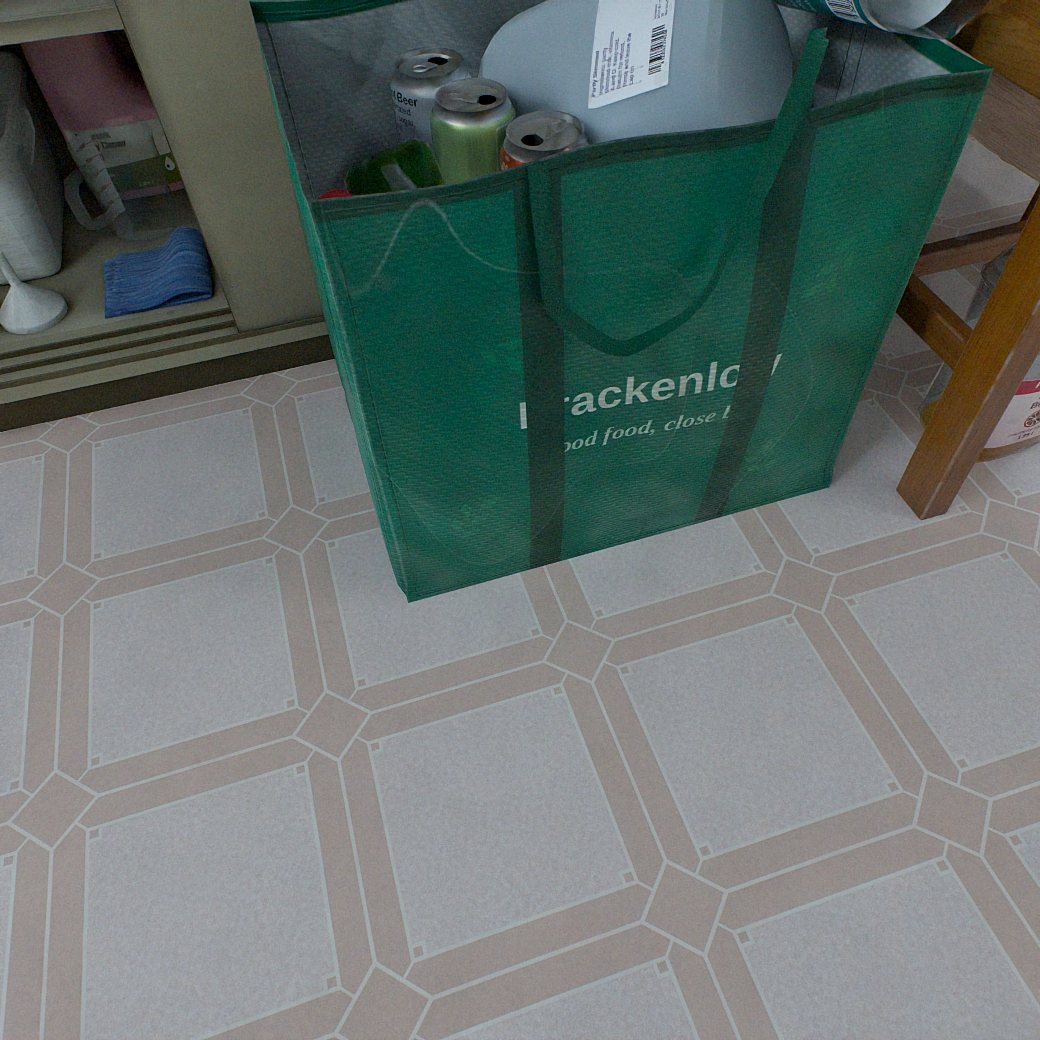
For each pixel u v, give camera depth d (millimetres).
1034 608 761
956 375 728
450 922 612
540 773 679
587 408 649
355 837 652
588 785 672
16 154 910
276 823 661
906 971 584
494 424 635
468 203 501
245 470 901
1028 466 867
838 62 694
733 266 587
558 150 573
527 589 792
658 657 742
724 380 658
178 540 844
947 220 1147
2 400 888
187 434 939
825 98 720
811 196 568
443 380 594
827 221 587
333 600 792
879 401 934
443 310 552
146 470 906
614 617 769
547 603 781
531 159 577
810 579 788
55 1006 589
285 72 697
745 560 804
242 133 767
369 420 605
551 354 598
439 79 655
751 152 534
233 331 928
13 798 683
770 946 595
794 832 644
